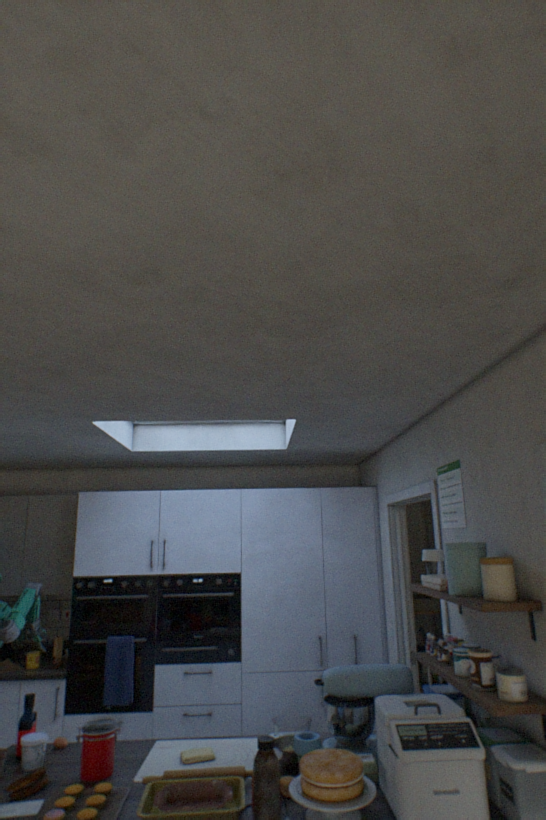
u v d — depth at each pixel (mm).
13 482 4446
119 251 1170
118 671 3514
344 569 3809
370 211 1046
